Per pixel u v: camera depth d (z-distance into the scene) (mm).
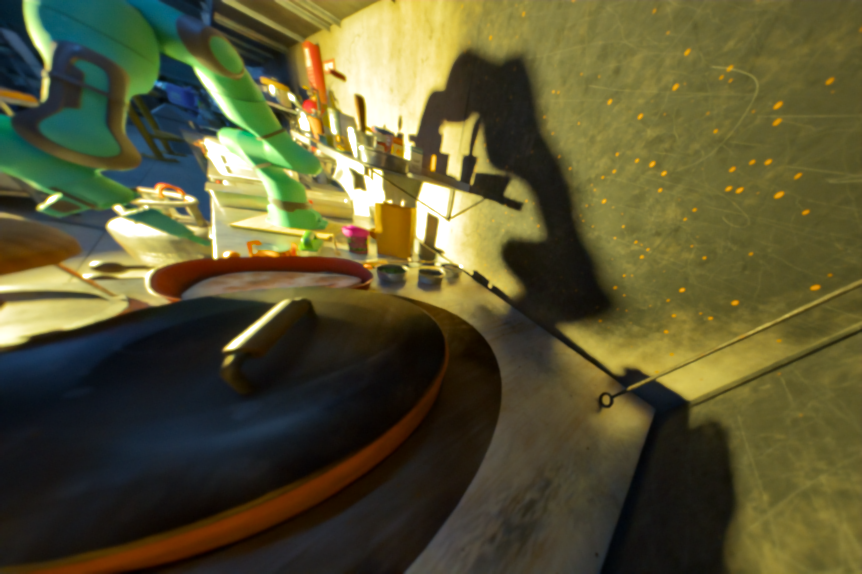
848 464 171
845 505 153
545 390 432
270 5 1033
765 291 331
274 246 669
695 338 409
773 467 211
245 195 922
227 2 1112
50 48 345
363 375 255
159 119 3369
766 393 301
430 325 378
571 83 427
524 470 295
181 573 165
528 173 548
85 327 220
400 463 263
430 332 361
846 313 288
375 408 231
